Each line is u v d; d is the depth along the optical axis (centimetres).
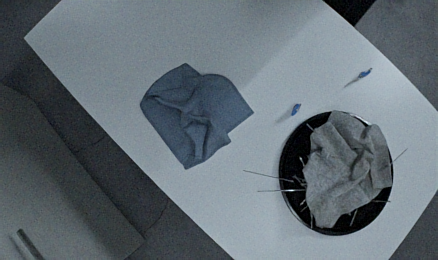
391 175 81.8
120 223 144.1
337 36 90.5
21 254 62.9
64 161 142.1
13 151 99.9
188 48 89.6
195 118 84.9
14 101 137.4
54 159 132.1
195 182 83.2
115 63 88.8
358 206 79.1
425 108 86.9
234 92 86.9
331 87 87.8
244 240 80.6
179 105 82.6
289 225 81.2
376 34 176.9
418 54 175.0
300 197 82.4
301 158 84.2
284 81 88.0
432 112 86.7
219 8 91.8
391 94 87.5
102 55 89.3
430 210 158.6
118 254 113.3
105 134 166.0
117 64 88.8
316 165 79.2
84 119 167.4
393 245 79.9
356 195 78.8
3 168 85.0
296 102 87.0
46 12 179.1
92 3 92.3
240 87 87.6
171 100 85.9
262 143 85.0
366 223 79.6
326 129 82.4
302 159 84.2
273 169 83.8
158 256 155.3
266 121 86.0
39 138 134.0
